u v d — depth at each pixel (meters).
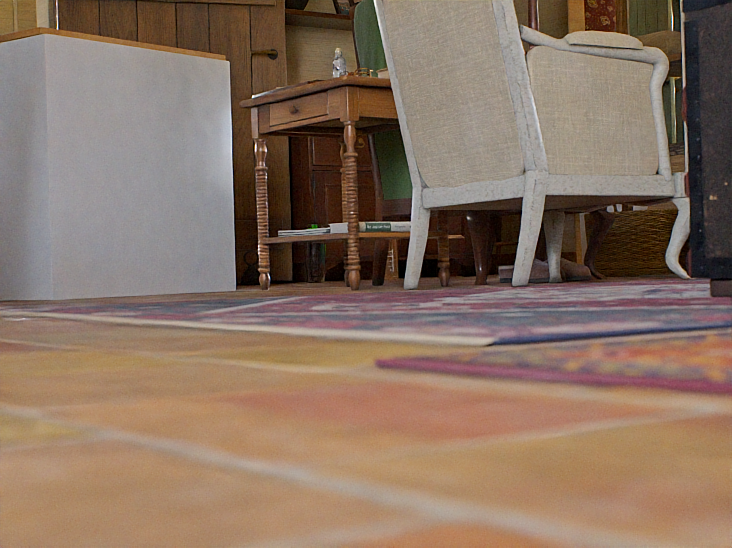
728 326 1.277
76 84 3.749
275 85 5.729
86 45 3.781
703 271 2.002
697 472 0.447
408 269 3.628
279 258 5.732
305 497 0.427
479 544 0.344
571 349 0.961
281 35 5.739
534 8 4.796
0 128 3.794
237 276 5.666
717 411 0.628
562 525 0.369
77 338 1.490
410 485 0.440
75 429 0.621
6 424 0.650
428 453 0.512
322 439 0.562
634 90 3.418
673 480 0.432
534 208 3.224
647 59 3.426
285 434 0.582
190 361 1.070
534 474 0.454
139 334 1.538
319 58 6.244
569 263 4.151
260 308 2.146
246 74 5.684
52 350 1.273
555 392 0.740
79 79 3.758
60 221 3.694
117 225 3.865
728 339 1.016
